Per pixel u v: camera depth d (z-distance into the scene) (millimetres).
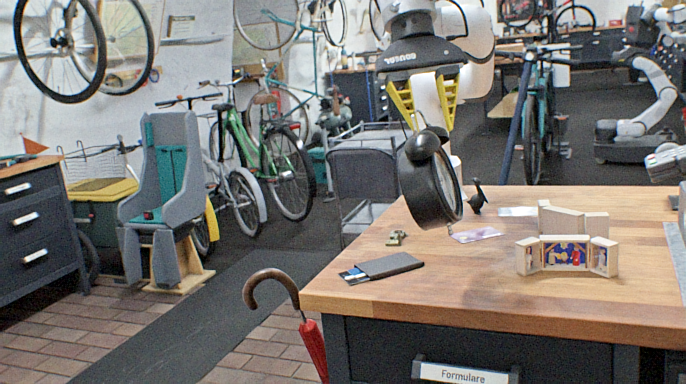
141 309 3195
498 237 1046
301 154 4042
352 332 925
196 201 3366
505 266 924
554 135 6390
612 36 11818
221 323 2920
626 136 4944
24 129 3790
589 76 11189
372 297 868
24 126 3787
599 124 5039
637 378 764
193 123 3331
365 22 8673
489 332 831
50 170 3228
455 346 859
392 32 834
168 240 3165
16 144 3748
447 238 1069
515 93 6950
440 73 816
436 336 867
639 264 879
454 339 856
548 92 5105
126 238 3250
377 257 1017
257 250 3885
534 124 4729
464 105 9303
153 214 3367
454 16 1037
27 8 3538
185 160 3407
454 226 1127
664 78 4741
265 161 4571
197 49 5260
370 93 7576
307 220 4409
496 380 810
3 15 3417
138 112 4716
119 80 4336
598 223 958
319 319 2866
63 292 3554
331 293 897
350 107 7743
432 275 920
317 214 4529
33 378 2614
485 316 797
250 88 7200
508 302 808
